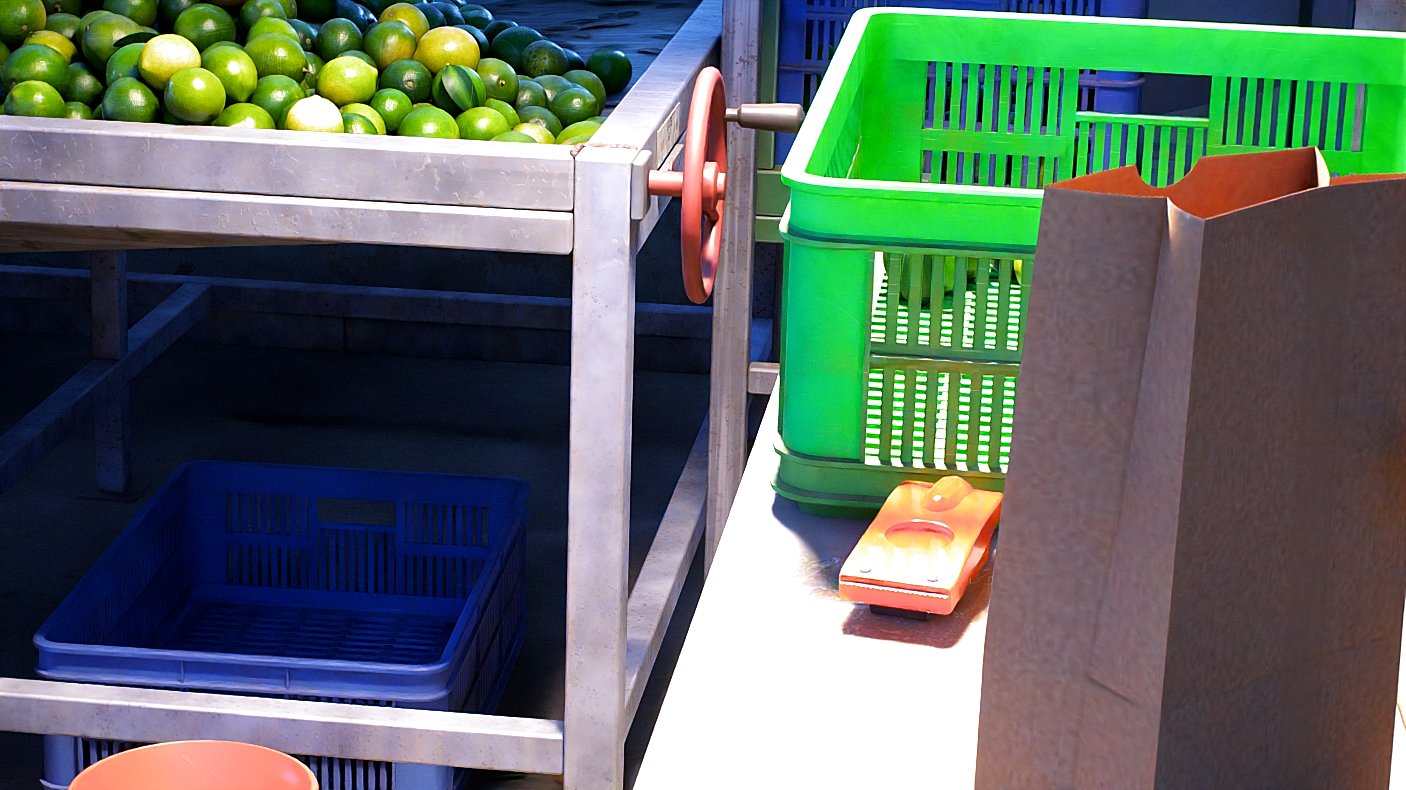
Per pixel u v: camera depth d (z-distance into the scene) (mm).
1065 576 1115
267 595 3450
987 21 2075
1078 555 1112
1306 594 1128
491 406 4318
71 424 3625
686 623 3478
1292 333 1092
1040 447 1107
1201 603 1081
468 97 2750
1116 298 1084
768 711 1310
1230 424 1071
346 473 3397
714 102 2560
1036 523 1116
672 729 1292
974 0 3083
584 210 2515
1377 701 1171
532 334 4533
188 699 2719
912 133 2106
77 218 2561
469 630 2982
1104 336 1089
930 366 1538
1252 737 1121
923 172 3158
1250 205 1158
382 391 4376
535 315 4167
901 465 1551
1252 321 1069
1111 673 1102
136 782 2607
